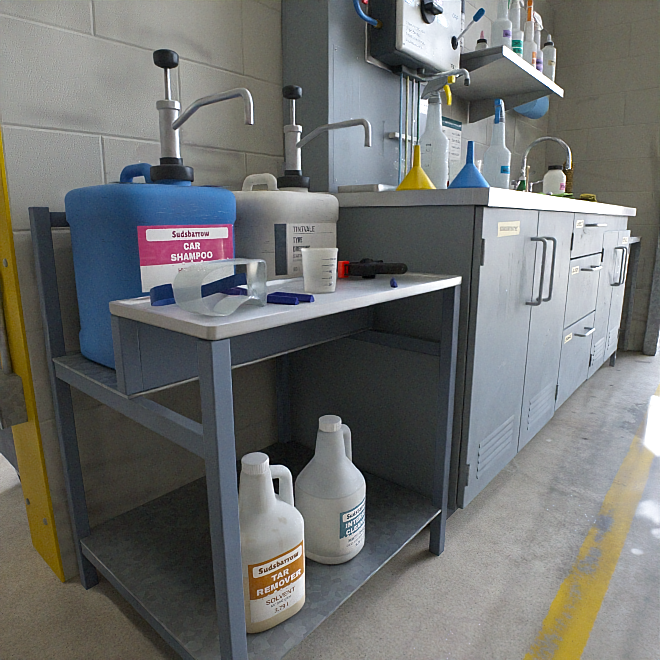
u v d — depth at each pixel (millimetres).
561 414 2064
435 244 1127
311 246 1109
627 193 2952
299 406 1532
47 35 913
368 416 1350
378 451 1347
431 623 986
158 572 947
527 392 1473
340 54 1296
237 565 653
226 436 607
